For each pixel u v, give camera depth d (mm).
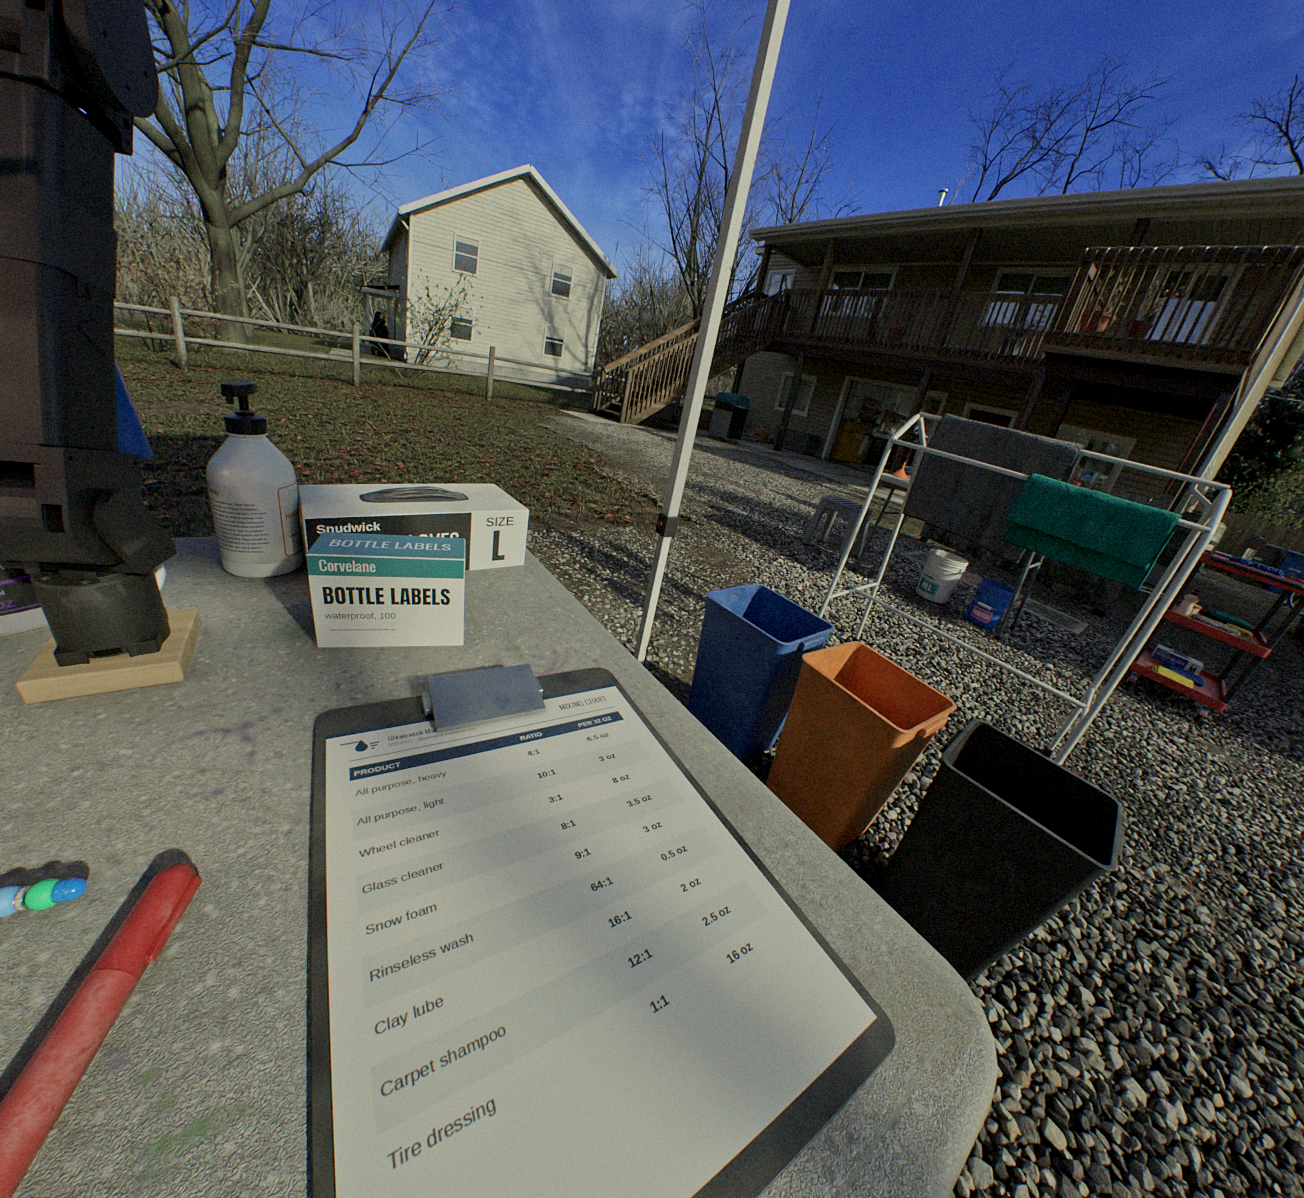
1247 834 1482
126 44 208
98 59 194
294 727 292
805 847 290
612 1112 156
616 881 243
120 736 252
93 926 170
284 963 178
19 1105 115
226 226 10302
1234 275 4178
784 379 13329
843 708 1027
